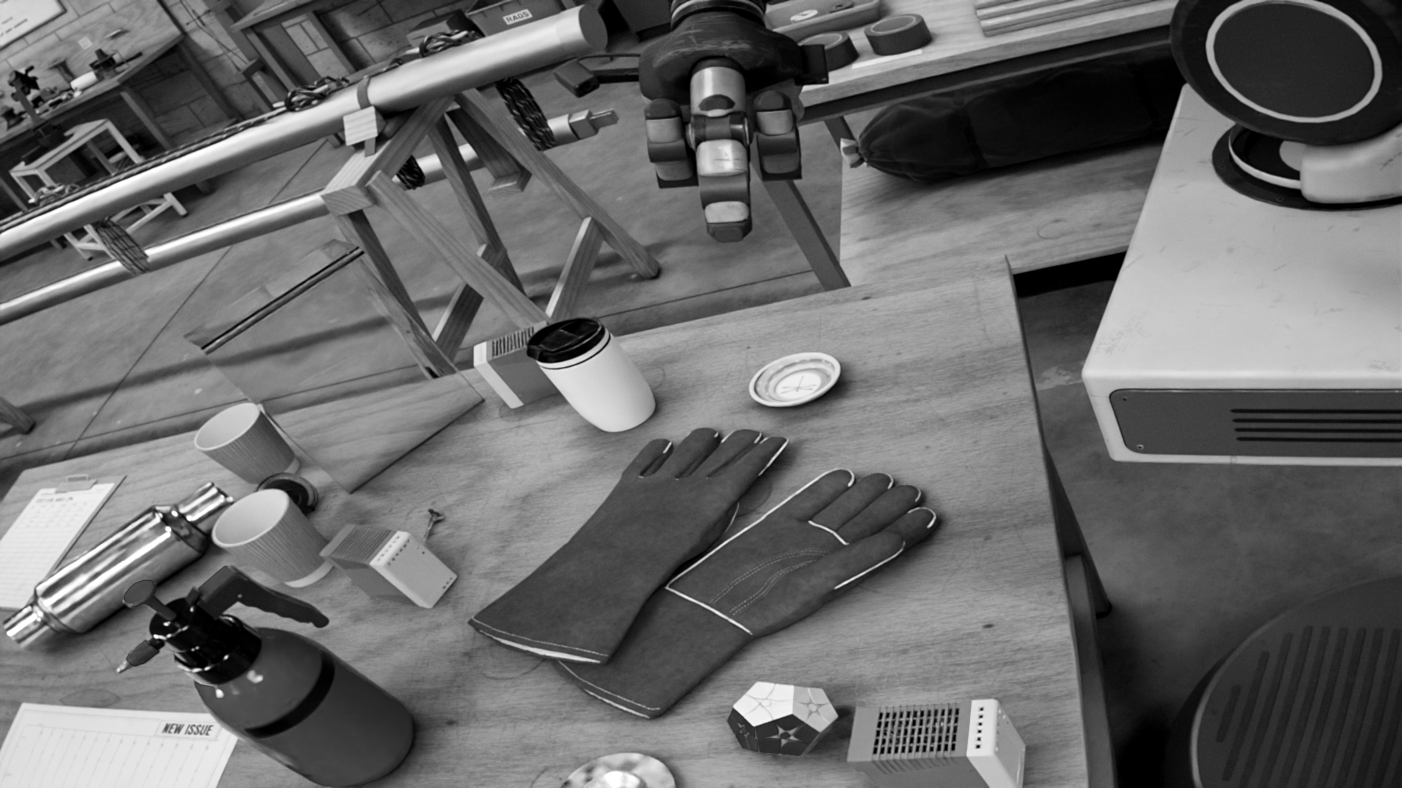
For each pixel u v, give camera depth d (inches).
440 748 39.24
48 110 212.00
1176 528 73.89
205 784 40.99
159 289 186.78
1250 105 22.69
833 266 91.89
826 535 40.86
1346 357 19.52
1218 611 67.08
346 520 53.59
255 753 41.83
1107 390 21.86
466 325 115.40
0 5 219.04
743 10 29.36
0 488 144.66
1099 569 73.43
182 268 191.34
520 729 38.89
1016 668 34.29
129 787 41.99
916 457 44.05
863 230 105.30
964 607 37.10
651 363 55.96
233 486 60.08
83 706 47.88
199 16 211.40
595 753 36.91
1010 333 48.42
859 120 144.06
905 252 99.72
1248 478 75.08
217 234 131.83
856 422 47.03
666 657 38.35
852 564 38.29
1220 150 26.52
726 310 116.35
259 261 178.54
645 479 47.38
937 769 29.36
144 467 65.89
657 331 58.26
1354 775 43.43
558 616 40.59
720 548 42.28
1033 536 38.65
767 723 32.83
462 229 158.30
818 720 33.25
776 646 38.45
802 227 89.27
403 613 46.40
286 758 36.09
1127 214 93.08
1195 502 75.13
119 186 105.82
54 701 48.92
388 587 45.91
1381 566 64.81
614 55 29.98
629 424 51.61
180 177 103.89
